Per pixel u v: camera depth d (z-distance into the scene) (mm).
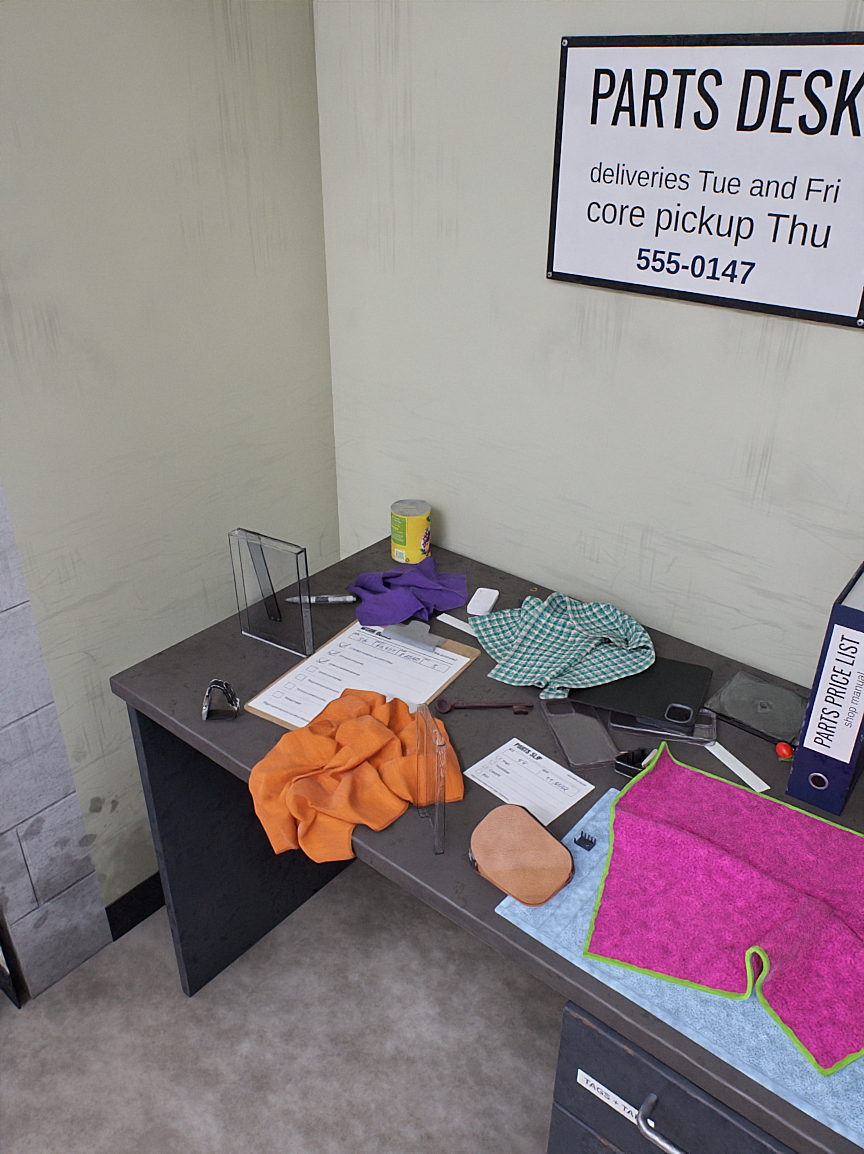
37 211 1291
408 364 1700
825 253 1157
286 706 1336
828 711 1103
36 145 1262
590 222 1346
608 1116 978
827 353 1214
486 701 1357
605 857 1084
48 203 1300
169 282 1491
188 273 1513
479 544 1756
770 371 1271
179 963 1725
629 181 1285
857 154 1093
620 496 1508
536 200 1404
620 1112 960
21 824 1604
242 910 1800
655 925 993
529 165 1390
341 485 1953
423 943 1875
